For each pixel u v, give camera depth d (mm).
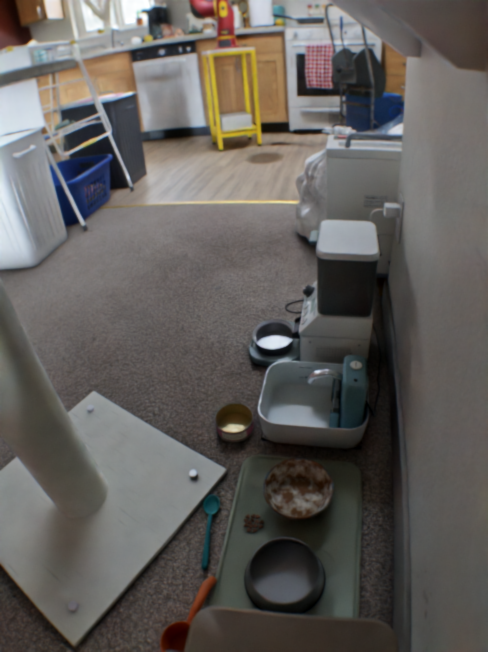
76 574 676
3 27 3127
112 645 587
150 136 3664
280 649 368
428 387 622
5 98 1537
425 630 445
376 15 640
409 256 856
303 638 375
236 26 3166
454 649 337
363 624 380
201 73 3134
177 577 682
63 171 2310
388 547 693
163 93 3284
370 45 2657
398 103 2482
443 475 489
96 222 2051
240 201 2063
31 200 1614
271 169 2502
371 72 2232
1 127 1625
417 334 739
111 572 680
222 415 961
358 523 731
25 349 560
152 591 663
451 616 368
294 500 779
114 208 2192
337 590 641
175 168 2725
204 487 815
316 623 387
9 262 1709
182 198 2195
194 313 1314
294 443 883
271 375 988
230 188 2257
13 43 3313
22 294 1531
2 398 545
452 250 517
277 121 3291
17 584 658
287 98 3162
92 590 653
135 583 675
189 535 746
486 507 335
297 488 800
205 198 2158
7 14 3123
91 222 2061
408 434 749
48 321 1358
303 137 3216
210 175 2500
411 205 836
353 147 1092
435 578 450
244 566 690
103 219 2073
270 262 1534
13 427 582
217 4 2425
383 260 1289
